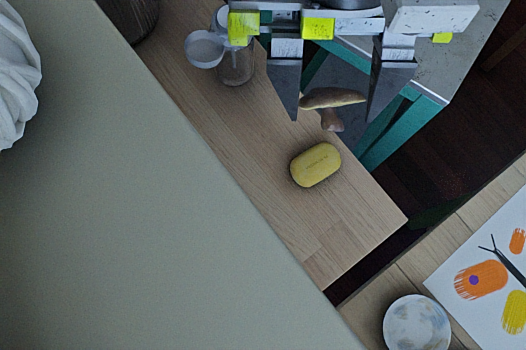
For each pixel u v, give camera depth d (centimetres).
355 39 61.4
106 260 14.8
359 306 68.9
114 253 14.8
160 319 14.4
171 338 14.3
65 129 15.7
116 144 15.7
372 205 60.2
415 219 136.6
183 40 64.9
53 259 14.7
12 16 13.2
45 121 15.8
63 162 15.5
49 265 14.7
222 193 15.4
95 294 14.5
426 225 132.2
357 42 61.3
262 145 61.7
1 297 14.4
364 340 67.8
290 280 14.8
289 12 33.3
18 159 15.5
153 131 15.8
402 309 68.6
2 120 12.4
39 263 14.7
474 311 69.1
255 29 31.0
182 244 15.0
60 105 15.9
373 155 89.5
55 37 16.5
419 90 61.2
